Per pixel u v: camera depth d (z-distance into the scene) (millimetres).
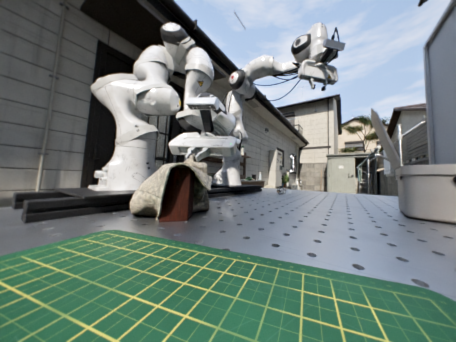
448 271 171
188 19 1710
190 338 90
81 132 1295
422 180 395
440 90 882
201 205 411
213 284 135
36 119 1107
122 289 126
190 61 627
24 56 1068
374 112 462
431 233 297
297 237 257
